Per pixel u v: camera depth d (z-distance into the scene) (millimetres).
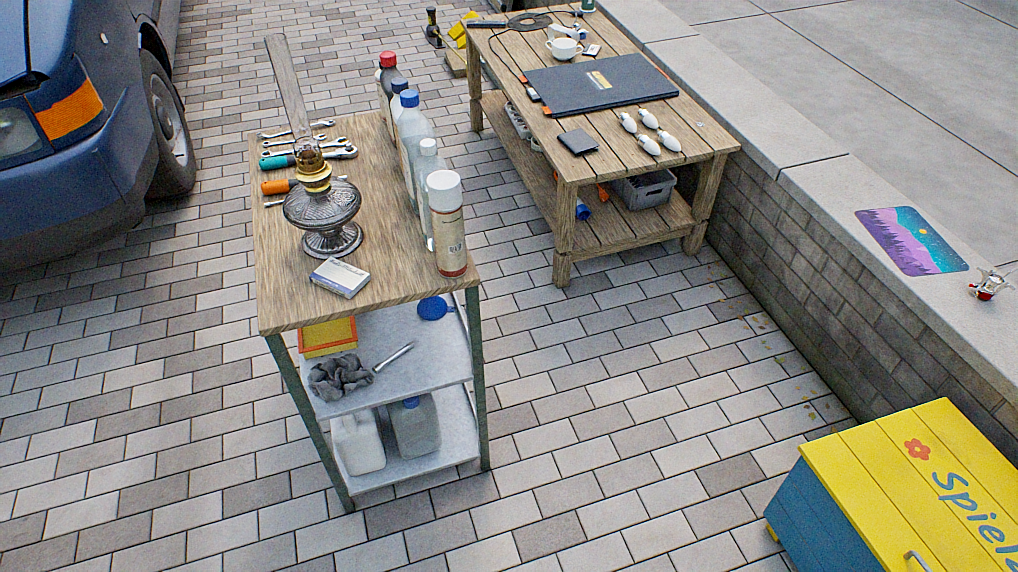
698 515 1813
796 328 2221
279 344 1261
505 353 2238
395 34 4122
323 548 1755
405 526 1797
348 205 1291
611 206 2523
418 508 1835
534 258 2588
